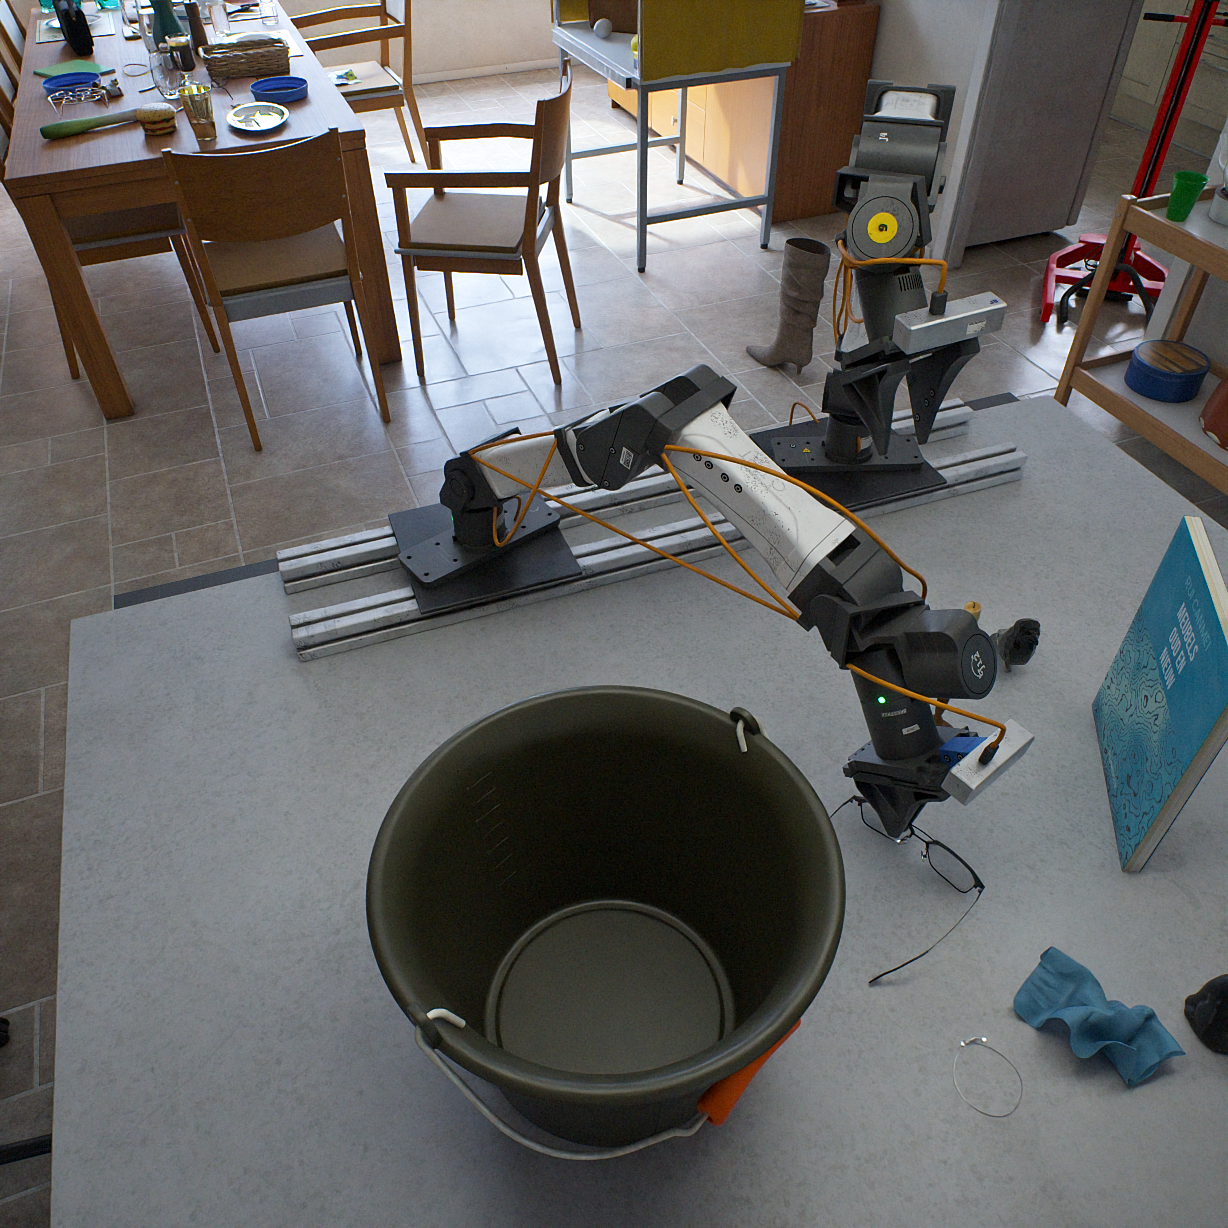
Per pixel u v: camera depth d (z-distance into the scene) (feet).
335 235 9.985
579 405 10.435
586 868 2.889
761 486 2.714
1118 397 8.838
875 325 2.871
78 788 3.299
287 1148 2.478
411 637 3.815
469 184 9.281
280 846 3.130
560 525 4.272
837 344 3.997
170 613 3.923
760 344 11.374
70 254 9.151
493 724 2.490
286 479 9.504
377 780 3.318
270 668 3.699
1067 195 13.119
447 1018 1.922
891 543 4.209
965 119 11.632
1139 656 3.141
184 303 12.265
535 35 19.311
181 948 2.877
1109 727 3.322
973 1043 2.654
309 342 11.493
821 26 12.340
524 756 2.554
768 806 2.402
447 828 2.428
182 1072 2.616
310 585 4.006
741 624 3.854
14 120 9.768
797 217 14.002
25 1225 4.874
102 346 9.791
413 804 2.323
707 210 12.580
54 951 5.954
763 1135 2.494
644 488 4.305
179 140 9.239
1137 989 2.763
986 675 2.606
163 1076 2.608
